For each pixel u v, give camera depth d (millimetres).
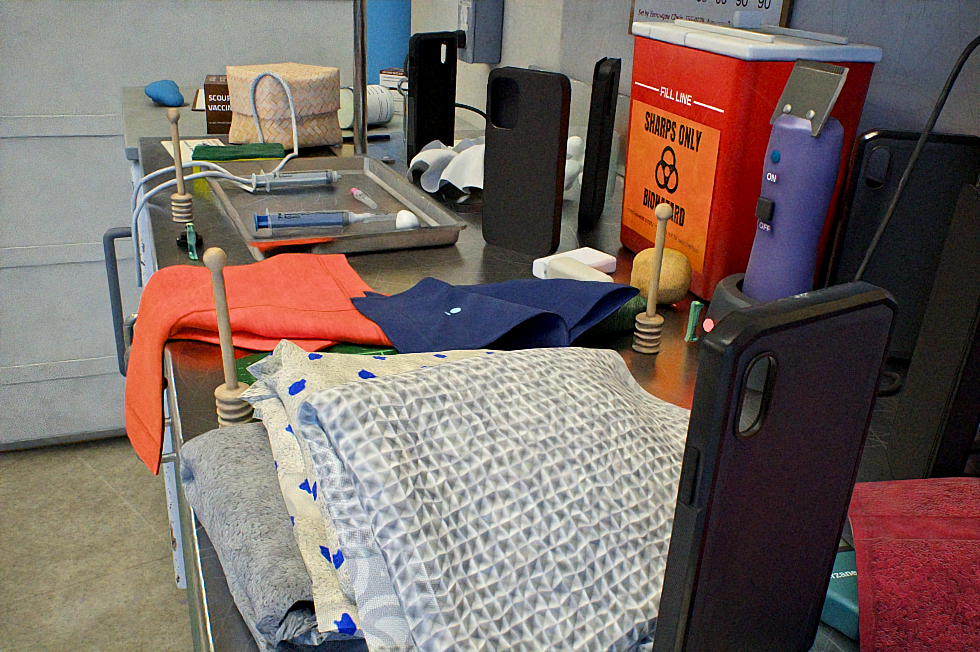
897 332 646
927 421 459
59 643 1565
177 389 562
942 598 366
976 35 679
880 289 300
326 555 364
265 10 1909
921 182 603
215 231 863
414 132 1100
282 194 988
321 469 353
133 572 1747
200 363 598
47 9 1763
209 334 632
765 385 282
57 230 1930
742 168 693
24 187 1873
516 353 436
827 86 551
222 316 484
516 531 355
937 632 356
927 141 593
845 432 319
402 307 660
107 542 1828
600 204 966
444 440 368
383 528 329
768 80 667
